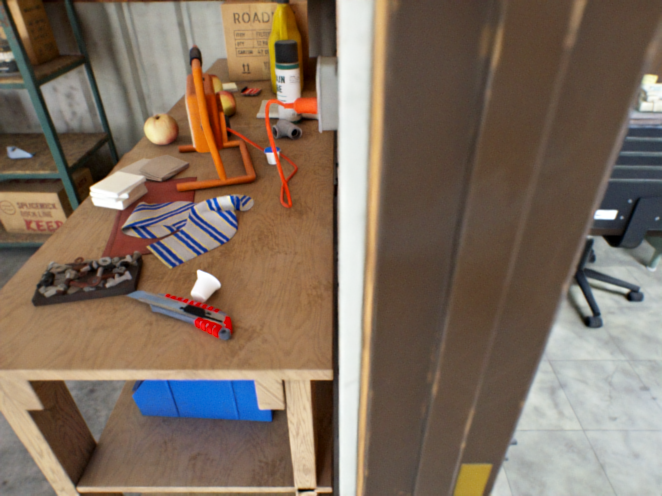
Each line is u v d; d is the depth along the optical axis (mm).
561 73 203
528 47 196
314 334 631
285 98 1262
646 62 210
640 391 1654
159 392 878
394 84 217
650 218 1602
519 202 240
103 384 1711
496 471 407
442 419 347
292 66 1217
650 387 1668
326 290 709
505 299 292
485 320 288
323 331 636
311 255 786
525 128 217
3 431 1555
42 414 718
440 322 301
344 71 229
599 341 1857
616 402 1617
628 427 1535
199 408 899
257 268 757
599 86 216
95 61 2501
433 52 208
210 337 629
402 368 330
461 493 427
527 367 329
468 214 244
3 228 2411
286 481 808
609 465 1428
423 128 229
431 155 237
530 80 204
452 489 425
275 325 647
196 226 859
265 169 1074
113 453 856
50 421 738
